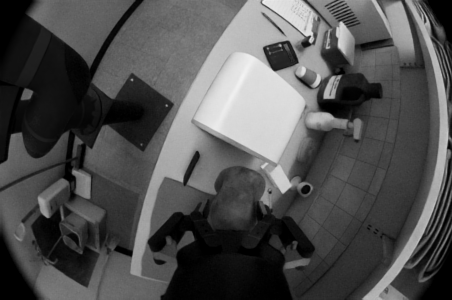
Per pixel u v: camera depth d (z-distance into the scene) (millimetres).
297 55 490
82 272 596
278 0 404
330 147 566
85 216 901
